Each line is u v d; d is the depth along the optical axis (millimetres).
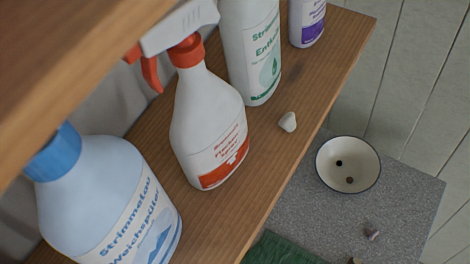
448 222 1214
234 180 497
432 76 814
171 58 333
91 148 282
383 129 1060
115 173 302
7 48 129
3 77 121
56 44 126
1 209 408
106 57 137
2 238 424
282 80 576
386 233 816
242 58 469
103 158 288
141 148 540
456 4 650
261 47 461
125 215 321
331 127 1206
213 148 421
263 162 506
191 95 368
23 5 142
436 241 1357
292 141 518
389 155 1135
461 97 806
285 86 569
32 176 245
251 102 543
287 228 852
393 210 842
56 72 120
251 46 451
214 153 430
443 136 933
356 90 1004
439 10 682
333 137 911
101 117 502
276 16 460
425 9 699
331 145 915
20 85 117
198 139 400
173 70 603
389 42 817
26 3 143
